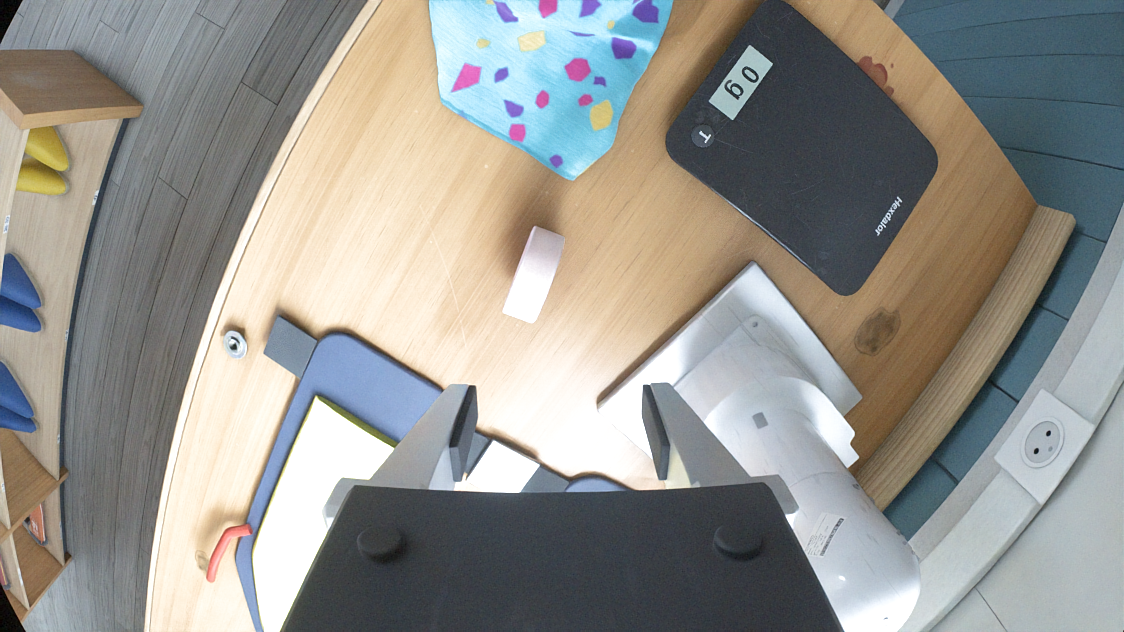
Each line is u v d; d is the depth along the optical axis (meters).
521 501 0.075
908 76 0.418
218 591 0.588
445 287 0.469
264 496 0.525
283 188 0.438
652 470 0.528
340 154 0.432
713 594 0.057
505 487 0.517
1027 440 0.357
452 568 0.062
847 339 0.493
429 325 0.479
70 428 1.520
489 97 0.422
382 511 0.071
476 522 0.070
